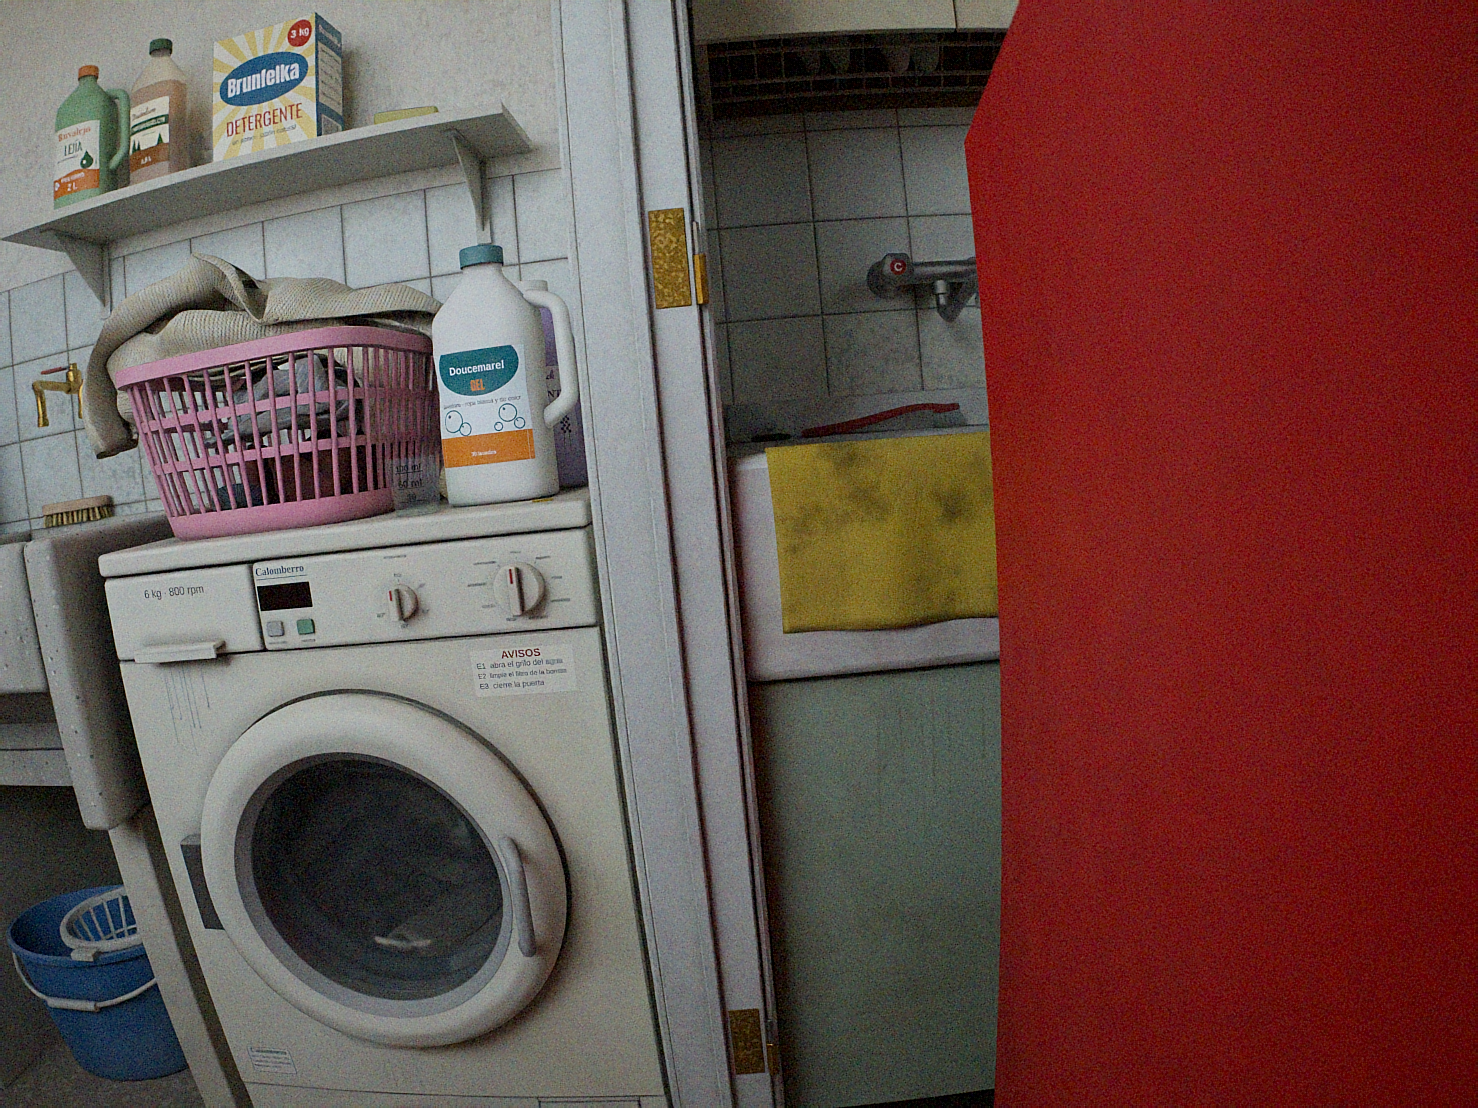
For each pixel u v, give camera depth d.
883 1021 0.993
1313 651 0.165
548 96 1.355
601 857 0.985
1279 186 0.157
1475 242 0.098
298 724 0.916
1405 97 0.107
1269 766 0.187
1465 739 0.112
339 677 0.951
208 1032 1.058
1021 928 0.567
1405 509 0.127
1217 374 0.205
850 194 1.385
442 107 1.356
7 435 1.442
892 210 1.389
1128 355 0.278
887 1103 1.091
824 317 1.419
